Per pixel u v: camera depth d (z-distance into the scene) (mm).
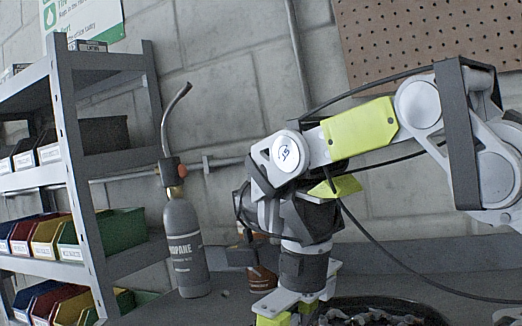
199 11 973
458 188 284
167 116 848
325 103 364
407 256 765
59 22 1274
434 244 735
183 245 836
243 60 930
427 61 706
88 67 875
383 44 743
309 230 415
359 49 768
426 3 689
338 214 454
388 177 799
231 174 990
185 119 1040
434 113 290
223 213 1020
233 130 970
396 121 323
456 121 277
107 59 924
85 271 850
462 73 268
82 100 1255
